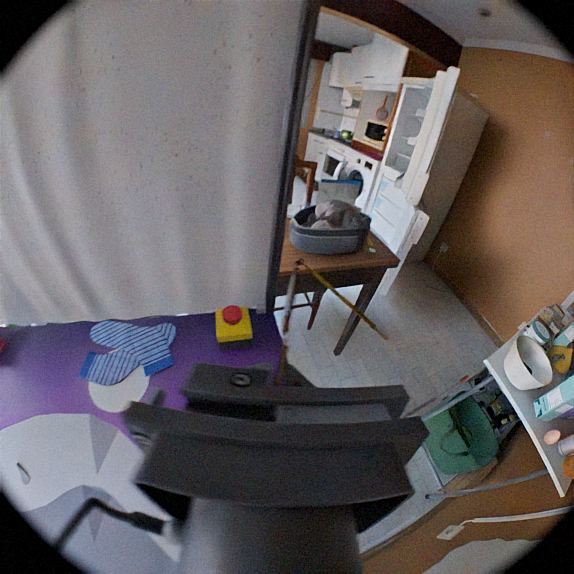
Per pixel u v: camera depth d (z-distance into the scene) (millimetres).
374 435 59
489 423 752
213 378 78
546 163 906
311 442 57
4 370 244
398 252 1417
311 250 735
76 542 103
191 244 377
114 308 415
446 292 1971
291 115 256
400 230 1573
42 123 152
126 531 156
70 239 285
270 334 487
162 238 351
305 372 1221
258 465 51
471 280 1773
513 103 969
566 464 217
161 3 117
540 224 1075
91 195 255
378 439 58
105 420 278
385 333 1504
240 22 166
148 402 65
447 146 1339
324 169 3108
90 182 242
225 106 245
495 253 1504
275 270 447
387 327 1548
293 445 57
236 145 287
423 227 1224
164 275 403
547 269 1065
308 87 2915
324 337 1419
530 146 984
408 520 630
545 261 1075
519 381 427
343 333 1191
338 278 810
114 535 143
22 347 302
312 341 1385
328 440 57
